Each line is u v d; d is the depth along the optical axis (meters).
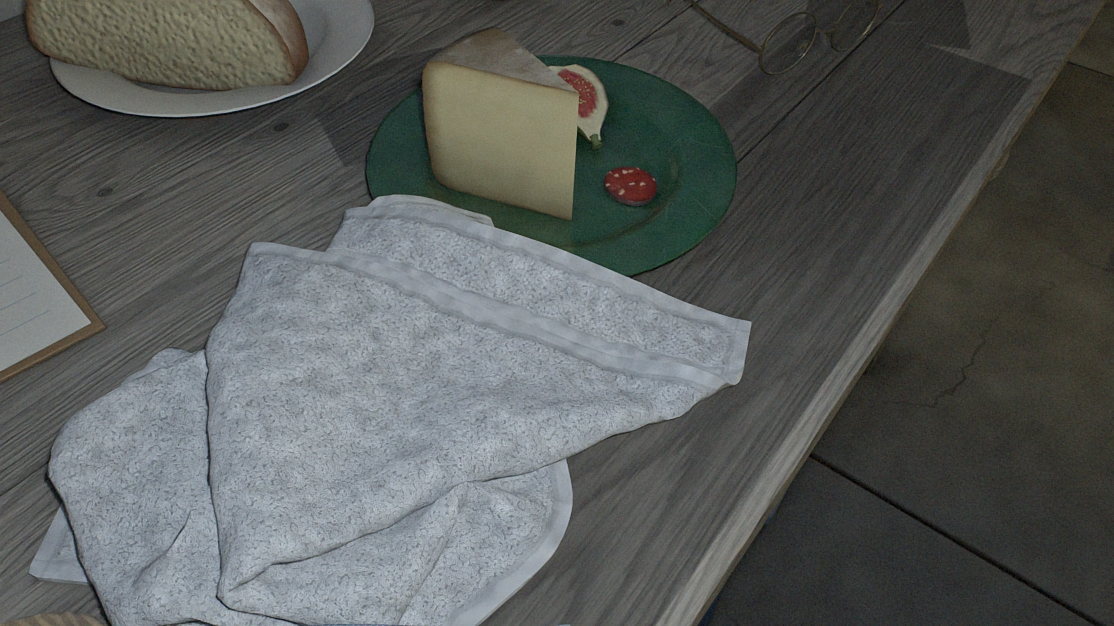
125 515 0.334
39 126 0.557
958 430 1.297
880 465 1.250
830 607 1.096
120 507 0.336
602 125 0.559
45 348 0.420
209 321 0.439
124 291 0.453
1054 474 1.245
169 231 0.487
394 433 0.363
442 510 0.335
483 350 0.409
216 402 0.350
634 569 0.347
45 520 0.357
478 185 0.497
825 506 1.200
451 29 0.658
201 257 0.472
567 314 0.428
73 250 0.474
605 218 0.493
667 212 0.478
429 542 0.326
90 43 0.559
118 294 0.451
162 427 0.363
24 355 0.415
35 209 0.498
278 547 0.301
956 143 0.564
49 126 0.557
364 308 0.405
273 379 0.359
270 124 0.564
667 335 0.432
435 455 0.346
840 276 0.472
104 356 0.421
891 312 0.453
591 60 0.586
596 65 0.583
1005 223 1.646
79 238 0.481
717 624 1.077
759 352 0.432
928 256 0.485
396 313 0.409
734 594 1.106
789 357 0.430
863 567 1.136
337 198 0.511
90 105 0.575
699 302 0.456
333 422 0.357
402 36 0.649
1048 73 0.630
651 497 0.371
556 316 0.427
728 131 0.568
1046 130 1.873
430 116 0.471
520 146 0.463
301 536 0.308
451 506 0.337
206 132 0.556
